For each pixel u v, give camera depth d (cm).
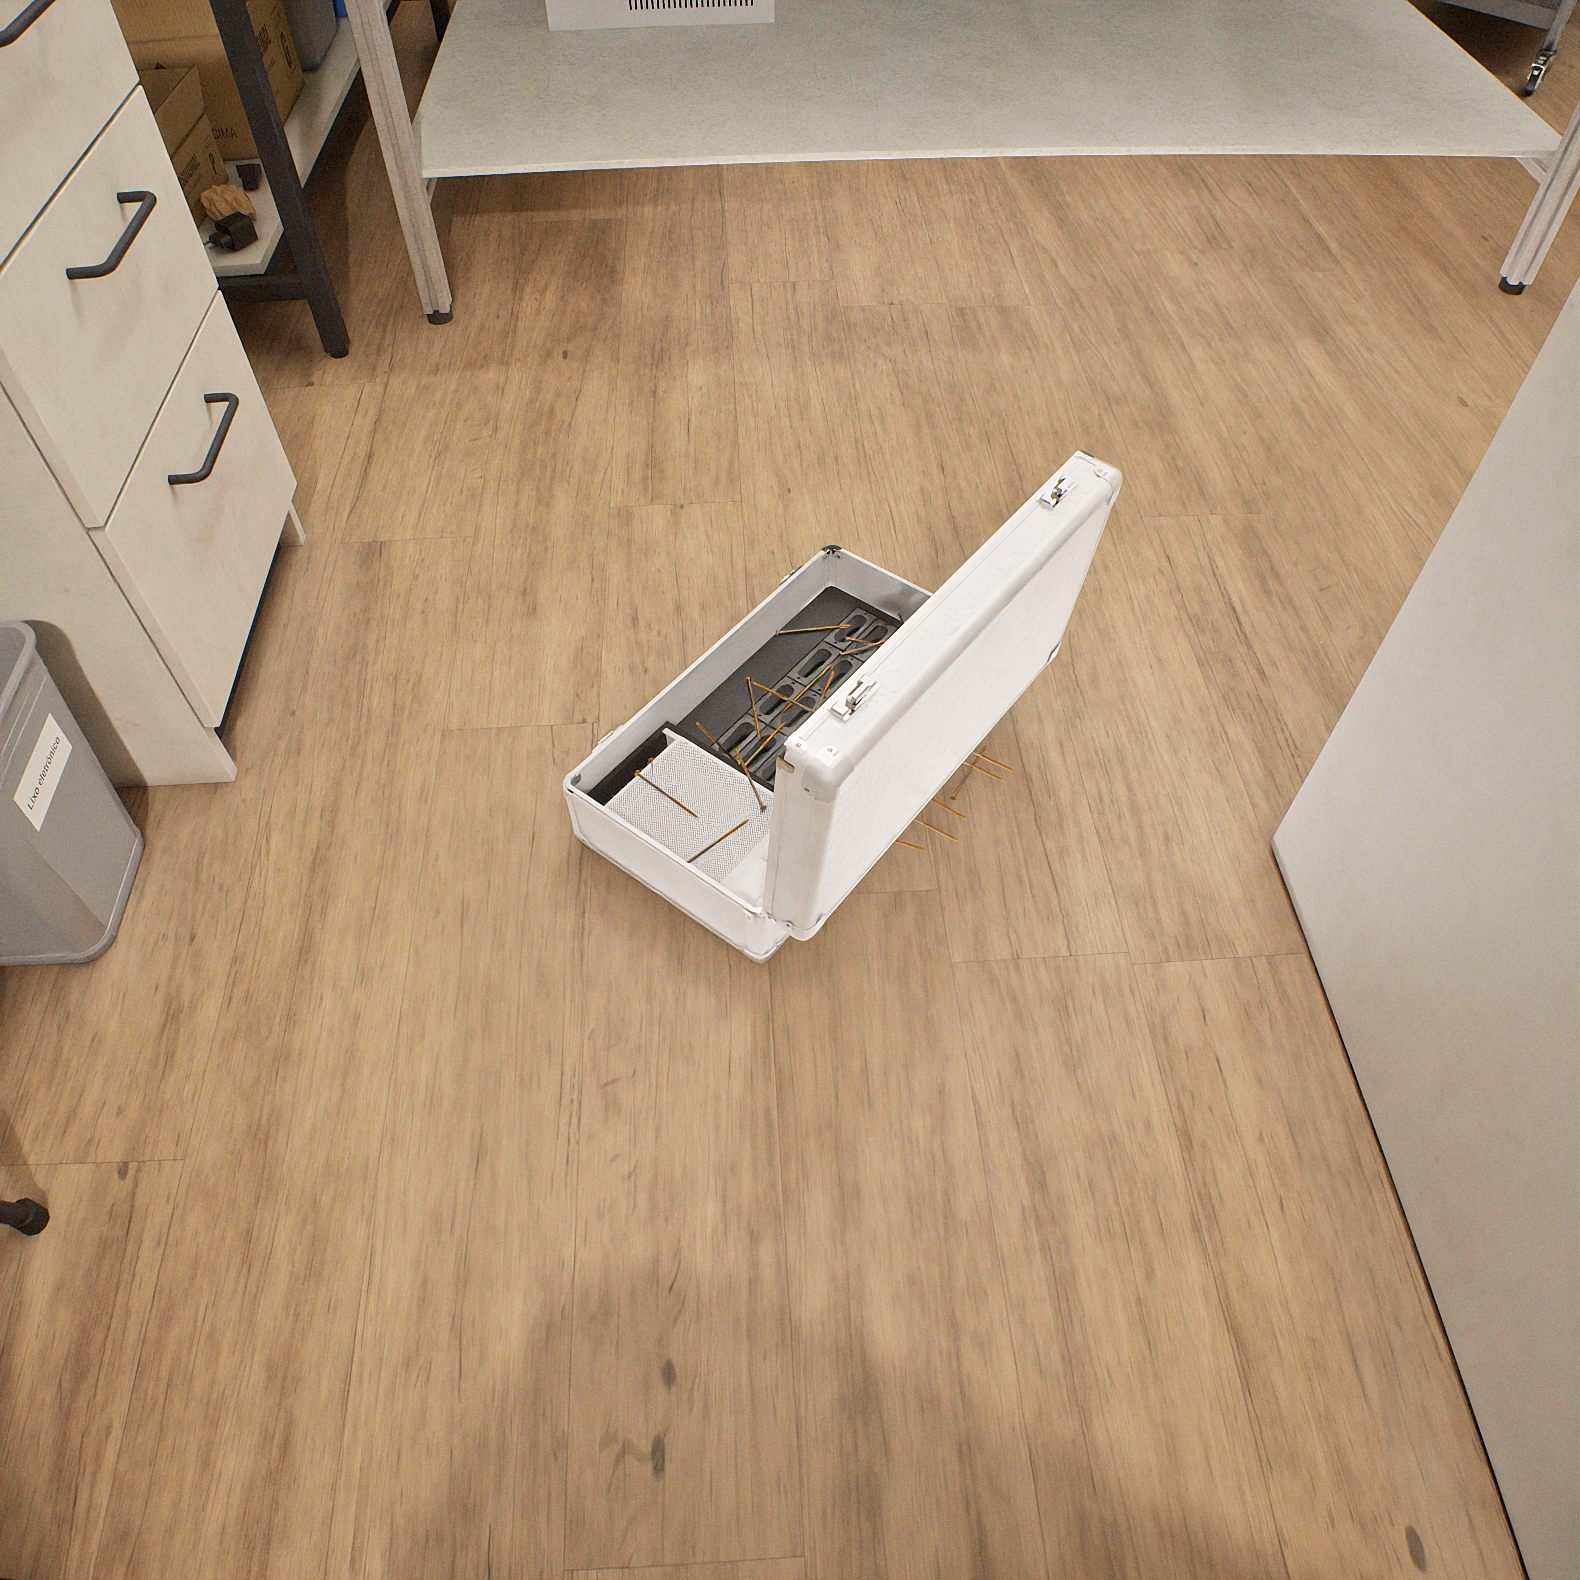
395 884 120.2
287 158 156.0
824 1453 88.0
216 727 131.2
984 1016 110.8
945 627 92.2
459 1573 83.0
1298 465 162.6
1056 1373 91.4
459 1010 111.4
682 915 117.8
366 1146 103.1
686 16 204.1
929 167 219.6
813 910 99.6
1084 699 135.5
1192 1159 102.0
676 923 117.3
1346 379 176.0
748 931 109.4
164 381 111.9
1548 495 75.7
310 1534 84.4
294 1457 87.6
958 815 115.0
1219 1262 96.5
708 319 186.1
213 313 123.4
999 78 190.0
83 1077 107.0
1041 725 133.0
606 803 121.9
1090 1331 93.3
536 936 116.4
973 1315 94.2
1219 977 113.1
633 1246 97.8
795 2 212.7
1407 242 203.1
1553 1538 78.2
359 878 120.7
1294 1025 109.9
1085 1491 86.2
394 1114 105.0
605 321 186.0
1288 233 204.5
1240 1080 106.5
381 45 152.3
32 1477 86.3
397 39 264.6
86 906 110.1
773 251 199.6
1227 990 112.2
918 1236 98.2
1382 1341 92.3
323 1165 102.0
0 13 85.1
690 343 181.8
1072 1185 100.8
